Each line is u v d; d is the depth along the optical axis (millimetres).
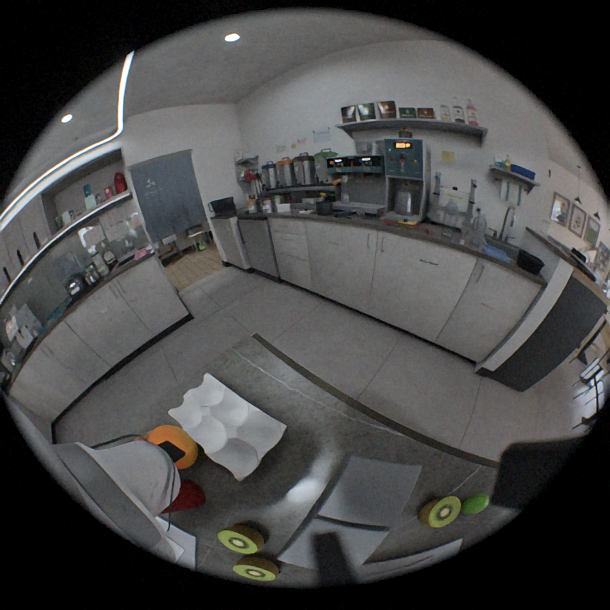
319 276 1598
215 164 1807
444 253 774
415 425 755
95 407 722
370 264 1168
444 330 1008
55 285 730
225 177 2026
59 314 584
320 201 1230
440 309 963
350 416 211
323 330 1501
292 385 263
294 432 199
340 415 215
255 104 1225
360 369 1162
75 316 713
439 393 882
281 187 1726
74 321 706
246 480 134
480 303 735
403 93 505
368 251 1118
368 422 199
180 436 144
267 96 1068
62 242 689
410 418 802
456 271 772
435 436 652
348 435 187
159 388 1068
